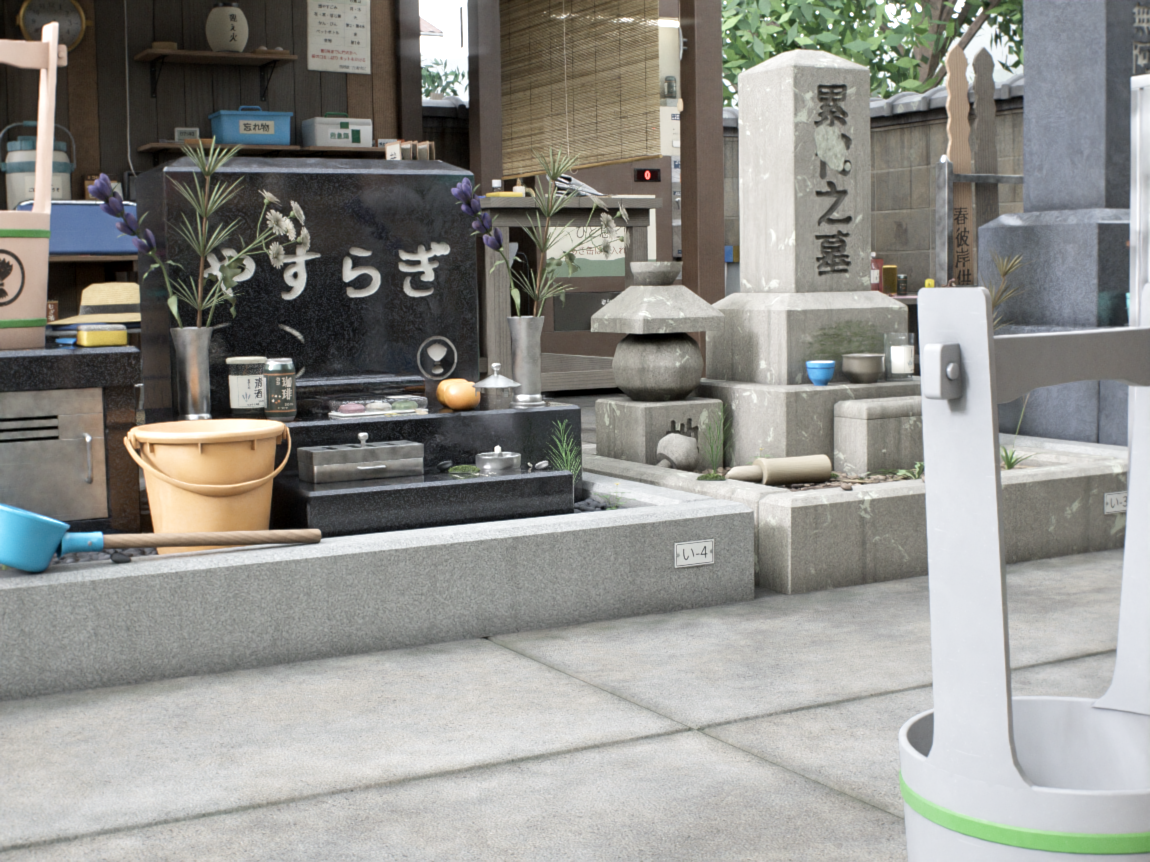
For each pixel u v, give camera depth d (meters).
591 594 2.481
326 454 2.516
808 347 3.323
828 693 2.034
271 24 6.903
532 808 1.613
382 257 2.964
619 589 2.505
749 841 1.506
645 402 3.306
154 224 2.831
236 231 2.827
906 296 7.447
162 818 1.598
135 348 2.494
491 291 5.199
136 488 2.517
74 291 6.588
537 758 1.793
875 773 1.703
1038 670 2.125
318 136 6.826
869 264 3.448
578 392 7.472
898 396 3.340
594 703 2.009
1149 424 1.151
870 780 1.679
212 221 2.805
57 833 1.556
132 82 6.635
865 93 3.408
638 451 3.275
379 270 2.963
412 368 3.011
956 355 0.959
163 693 2.093
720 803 1.617
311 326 2.908
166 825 1.577
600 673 2.162
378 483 2.498
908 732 1.117
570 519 2.487
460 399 2.804
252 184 2.834
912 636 2.342
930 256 7.551
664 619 2.495
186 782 1.714
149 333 2.909
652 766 1.745
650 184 7.178
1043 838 0.981
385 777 1.723
